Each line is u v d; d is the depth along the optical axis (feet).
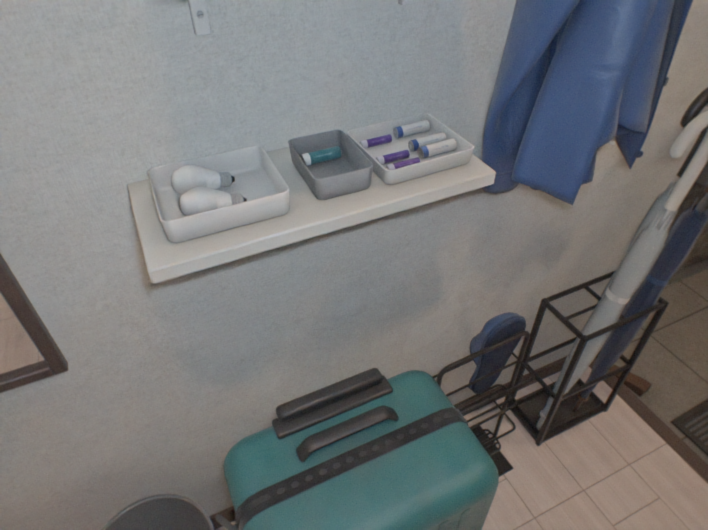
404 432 2.417
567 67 1.961
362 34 1.988
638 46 1.799
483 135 2.380
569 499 3.931
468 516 2.344
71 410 2.508
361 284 2.879
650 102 2.093
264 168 1.960
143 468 3.028
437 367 3.825
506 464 4.128
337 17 1.905
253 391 3.040
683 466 4.118
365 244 2.699
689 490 3.972
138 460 2.963
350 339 3.145
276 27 1.831
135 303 2.289
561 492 3.972
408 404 2.541
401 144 2.120
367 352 3.309
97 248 2.048
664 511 3.855
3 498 2.671
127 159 1.885
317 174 1.950
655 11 1.852
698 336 5.305
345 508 2.163
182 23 1.693
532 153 2.205
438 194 1.902
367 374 2.570
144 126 1.840
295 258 2.543
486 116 2.524
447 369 3.041
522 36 1.986
